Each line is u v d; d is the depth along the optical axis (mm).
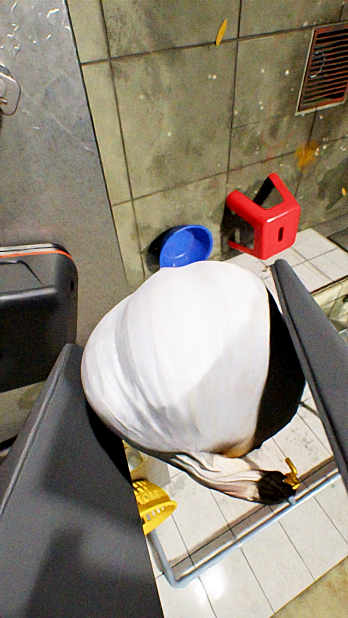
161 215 1234
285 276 56
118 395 59
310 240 1665
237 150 1198
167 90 946
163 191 1168
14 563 53
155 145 1040
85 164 237
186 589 1248
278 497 57
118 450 82
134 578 74
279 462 1540
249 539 1314
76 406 74
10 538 54
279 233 1517
